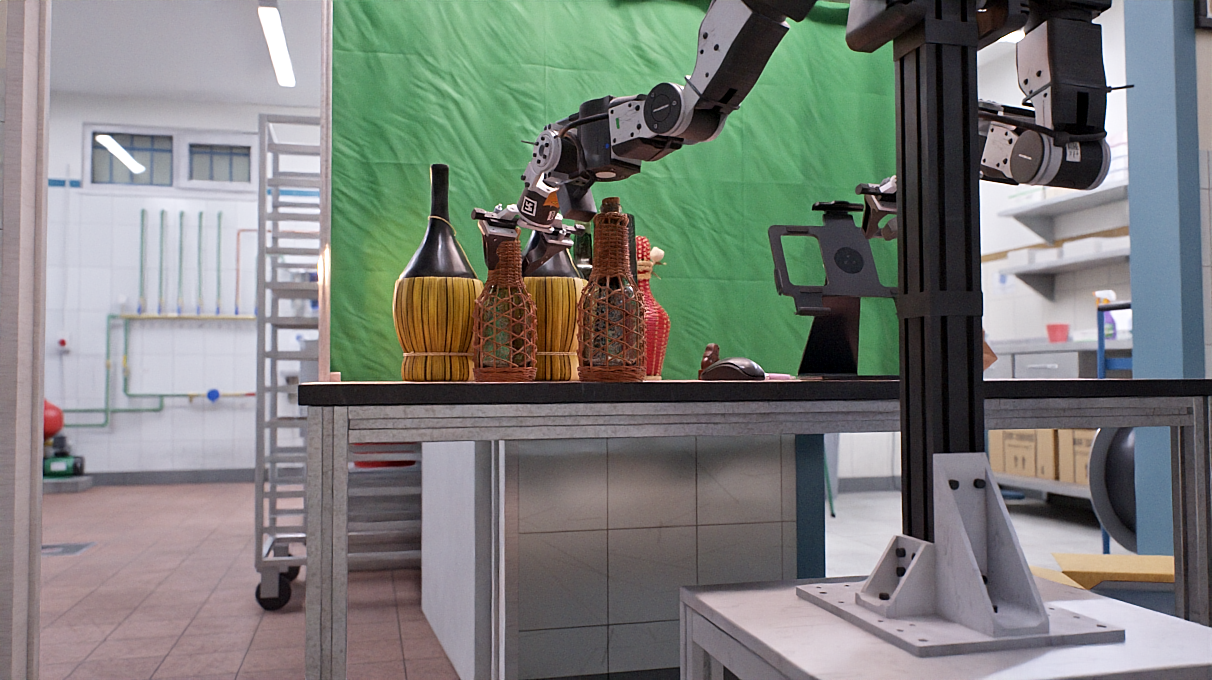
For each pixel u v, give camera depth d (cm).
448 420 112.0
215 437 660.8
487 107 191.2
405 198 185.0
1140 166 250.3
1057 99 97.8
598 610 198.3
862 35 100.2
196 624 277.6
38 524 181.1
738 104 106.6
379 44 184.9
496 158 191.0
